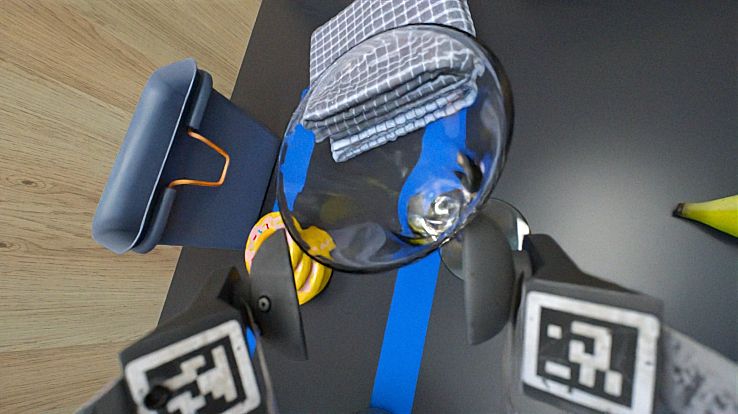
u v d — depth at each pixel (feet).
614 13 0.773
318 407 0.944
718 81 0.634
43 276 1.551
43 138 1.477
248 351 0.196
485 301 0.232
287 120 1.399
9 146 1.393
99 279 1.743
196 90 0.988
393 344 0.866
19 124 1.408
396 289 0.902
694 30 0.676
